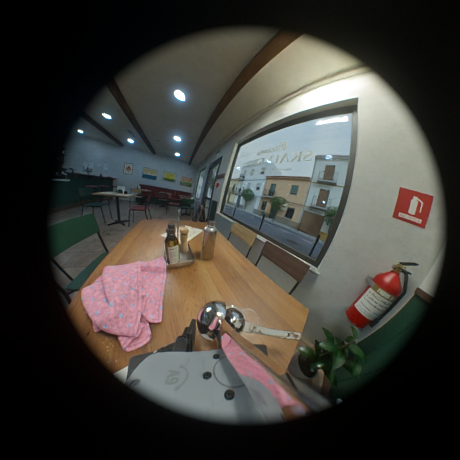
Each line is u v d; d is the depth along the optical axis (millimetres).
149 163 2877
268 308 256
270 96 660
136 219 1622
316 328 448
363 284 306
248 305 256
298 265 600
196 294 240
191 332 60
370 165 281
